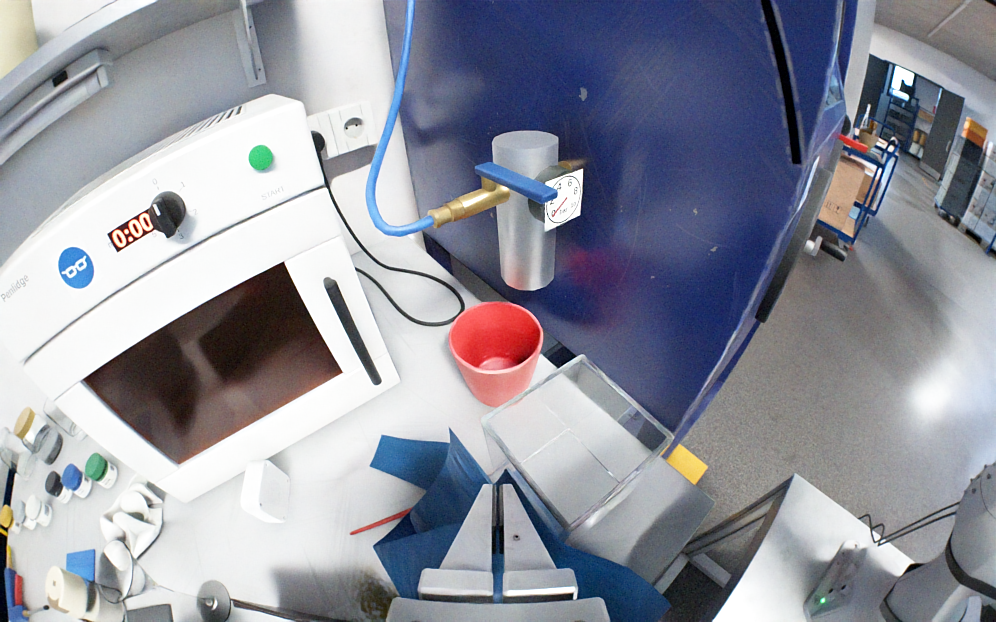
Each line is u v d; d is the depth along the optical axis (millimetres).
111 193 147
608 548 285
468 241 561
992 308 1309
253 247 248
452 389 447
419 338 518
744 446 1123
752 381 1344
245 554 265
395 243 728
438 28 362
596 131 270
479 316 431
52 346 135
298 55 450
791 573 320
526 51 282
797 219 245
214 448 298
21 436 202
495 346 463
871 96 5471
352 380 391
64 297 138
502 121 359
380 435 396
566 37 242
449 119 441
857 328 1480
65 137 231
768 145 166
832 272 1889
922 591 107
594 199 309
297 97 488
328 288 271
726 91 171
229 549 265
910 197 3214
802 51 120
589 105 262
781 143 158
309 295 305
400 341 515
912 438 898
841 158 1782
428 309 565
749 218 198
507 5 267
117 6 135
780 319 1610
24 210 207
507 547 117
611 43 216
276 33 405
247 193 225
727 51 156
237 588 232
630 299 327
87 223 139
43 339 127
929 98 4822
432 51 396
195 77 356
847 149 1621
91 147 276
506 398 399
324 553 282
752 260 208
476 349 451
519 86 313
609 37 214
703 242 236
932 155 4502
